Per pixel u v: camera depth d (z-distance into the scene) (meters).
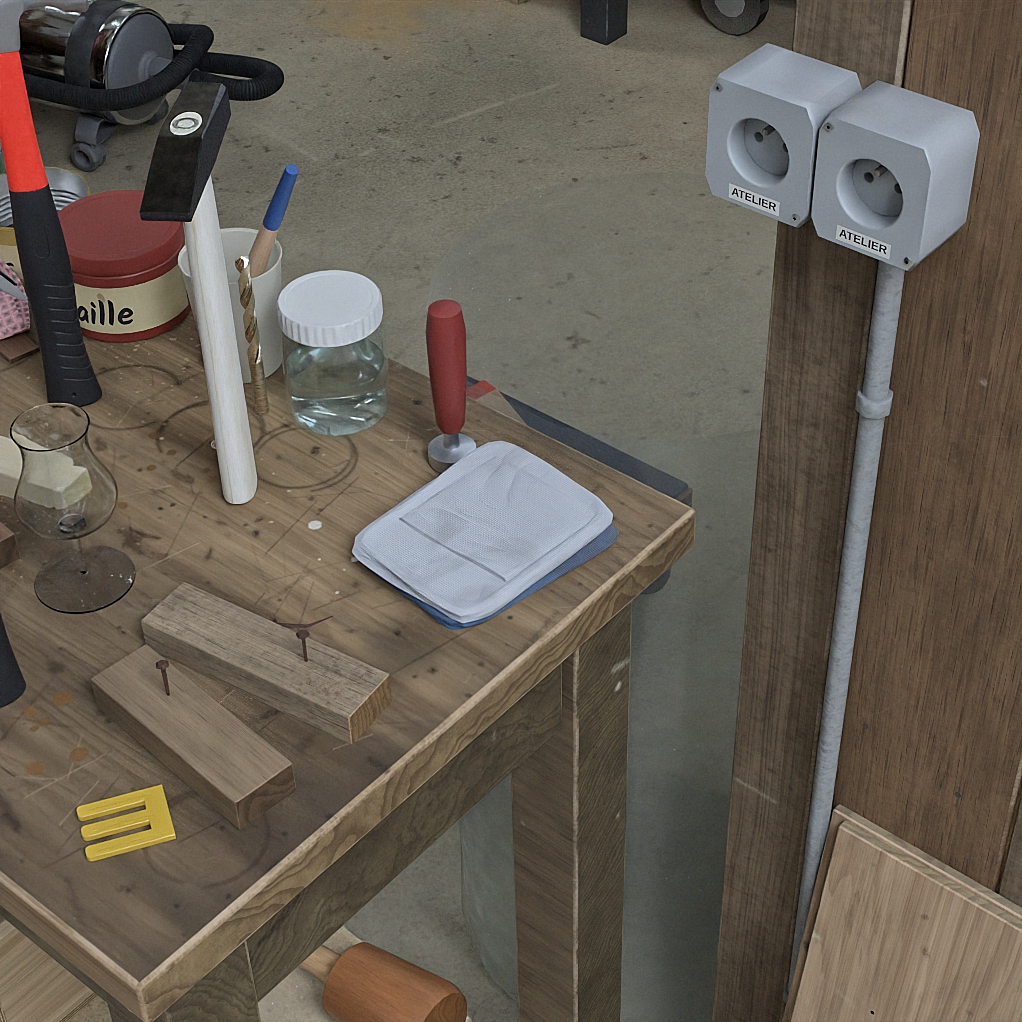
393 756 1.100
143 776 1.094
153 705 1.104
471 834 2.081
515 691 1.169
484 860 2.052
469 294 2.898
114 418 1.358
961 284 1.047
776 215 1.046
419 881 2.032
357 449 1.323
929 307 1.071
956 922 1.307
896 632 1.229
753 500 2.506
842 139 0.989
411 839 1.233
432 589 1.179
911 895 1.325
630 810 2.101
